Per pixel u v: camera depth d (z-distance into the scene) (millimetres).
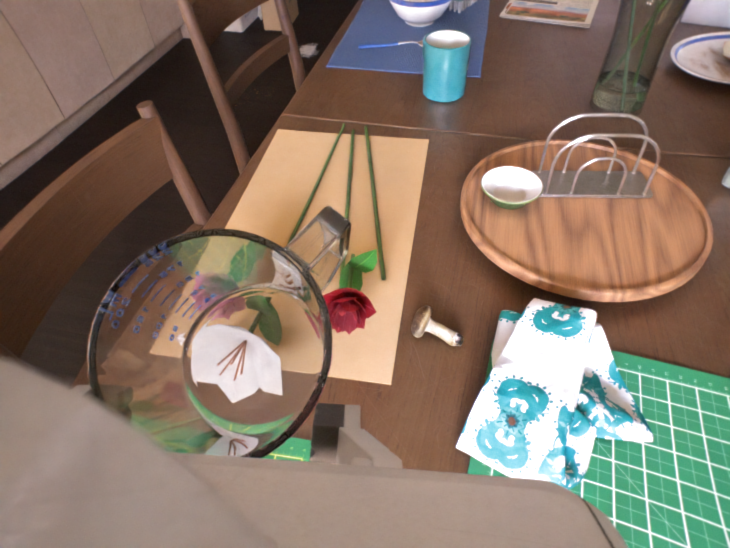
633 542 420
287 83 2594
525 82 968
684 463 462
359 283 590
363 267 557
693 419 491
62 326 1546
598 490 447
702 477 455
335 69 1029
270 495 107
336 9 3271
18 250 574
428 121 883
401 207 723
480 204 676
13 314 569
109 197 704
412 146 829
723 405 500
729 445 474
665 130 841
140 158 737
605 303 594
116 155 698
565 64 1015
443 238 677
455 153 814
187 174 810
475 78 986
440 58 868
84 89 2260
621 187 667
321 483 112
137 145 726
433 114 898
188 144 2225
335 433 154
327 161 798
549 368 476
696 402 503
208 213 864
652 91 930
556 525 107
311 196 738
